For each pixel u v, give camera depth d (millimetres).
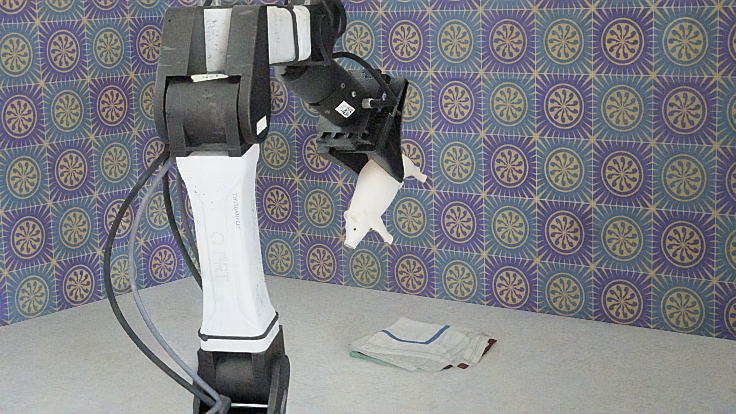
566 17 1926
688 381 1664
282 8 1356
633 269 1920
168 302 2163
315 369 1762
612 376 1693
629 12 1866
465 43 2035
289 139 2275
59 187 2109
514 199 2023
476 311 2045
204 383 1278
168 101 1195
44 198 2087
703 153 1831
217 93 1186
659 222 1885
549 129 1969
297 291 2214
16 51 2025
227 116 1183
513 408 1578
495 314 2024
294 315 2054
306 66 1475
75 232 2141
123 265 2228
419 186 2125
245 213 1235
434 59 2073
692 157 1841
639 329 1914
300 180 2273
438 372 1732
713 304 1854
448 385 1675
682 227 1865
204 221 1230
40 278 2093
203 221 1231
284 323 2007
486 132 2036
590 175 1940
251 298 1254
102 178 2177
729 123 1802
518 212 2022
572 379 1686
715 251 1841
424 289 2149
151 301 2174
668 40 1838
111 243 1273
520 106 1993
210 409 1262
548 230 1995
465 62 2040
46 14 2064
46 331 2002
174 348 1886
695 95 1826
